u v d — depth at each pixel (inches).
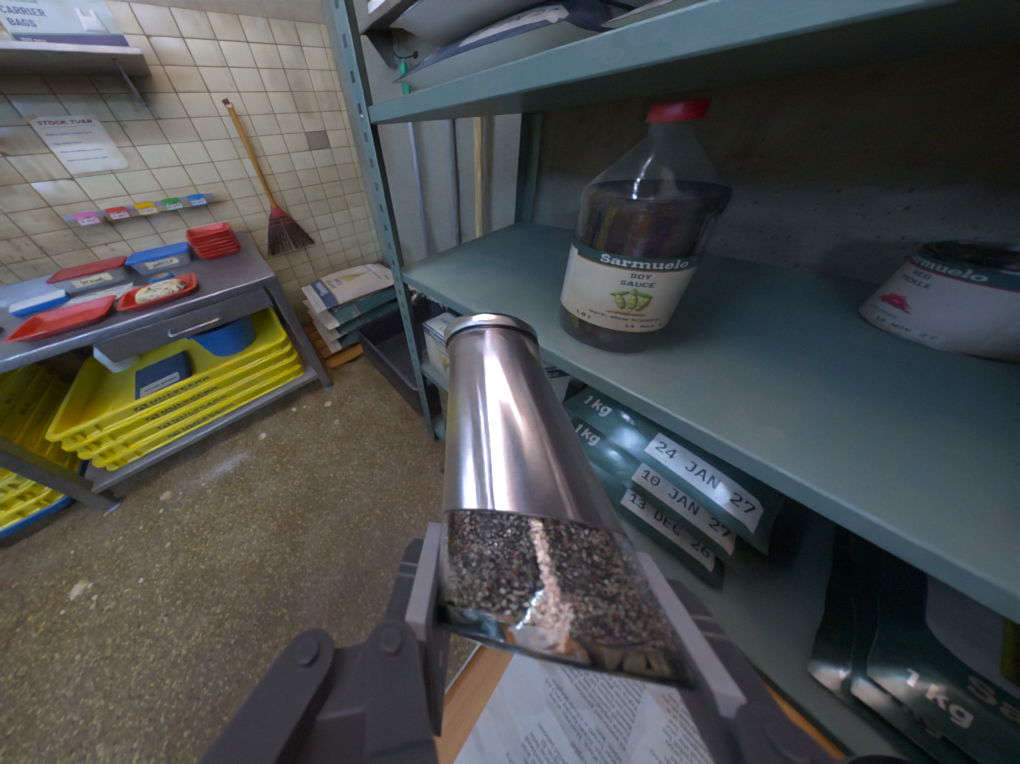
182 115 38.81
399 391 42.42
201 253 39.91
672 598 2.83
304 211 53.64
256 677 22.05
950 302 10.33
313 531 30.10
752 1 4.96
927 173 13.10
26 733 20.85
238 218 47.64
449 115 15.91
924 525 6.61
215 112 40.69
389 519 30.37
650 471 14.46
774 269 17.07
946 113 12.20
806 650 11.91
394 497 32.19
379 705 2.14
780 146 15.96
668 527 14.52
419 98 12.18
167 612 25.75
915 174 13.33
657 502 13.81
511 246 24.53
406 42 33.47
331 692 2.34
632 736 6.63
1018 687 8.88
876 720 10.13
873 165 14.05
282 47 42.24
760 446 8.46
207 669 22.64
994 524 6.51
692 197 8.41
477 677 7.57
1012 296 9.34
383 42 34.29
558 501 3.14
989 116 11.60
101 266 36.45
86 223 35.72
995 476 7.28
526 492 3.23
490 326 5.80
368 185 57.71
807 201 16.09
